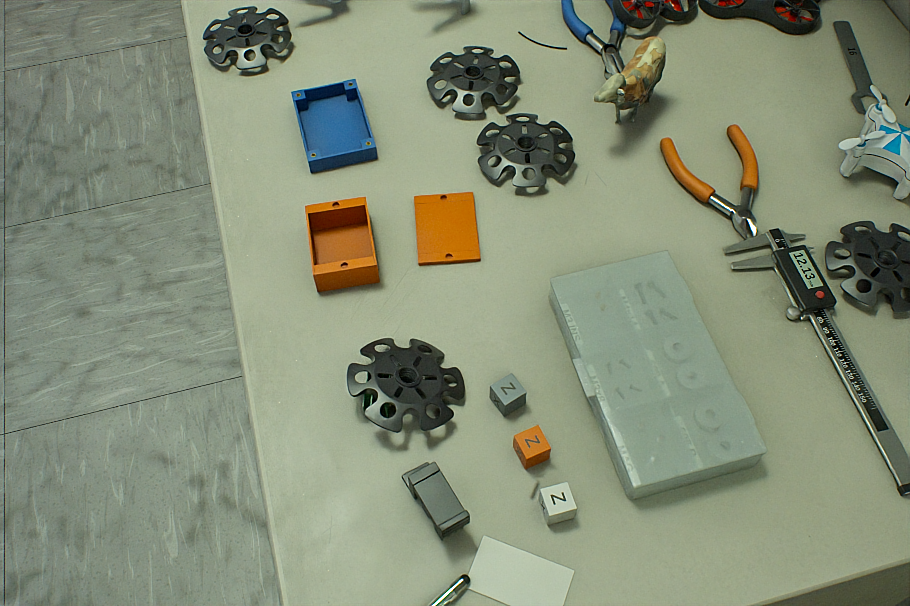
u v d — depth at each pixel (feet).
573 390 2.206
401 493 2.070
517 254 2.433
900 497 2.042
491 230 2.480
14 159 5.911
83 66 6.382
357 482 2.087
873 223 2.416
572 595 1.937
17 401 4.936
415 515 2.041
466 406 2.188
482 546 1.997
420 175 2.593
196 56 2.884
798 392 2.191
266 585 4.364
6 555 4.469
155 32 6.564
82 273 5.399
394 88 2.788
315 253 2.440
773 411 2.165
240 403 4.904
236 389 4.951
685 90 2.759
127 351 5.097
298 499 2.067
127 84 6.274
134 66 6.372
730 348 2.262
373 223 2.501
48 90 6.257
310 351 2.281
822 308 2.284
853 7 2.952
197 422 4.846
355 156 2.597
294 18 2.975
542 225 2.486
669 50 2.857
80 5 6.745
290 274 2.412
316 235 2.473
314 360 2.266
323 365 2.258
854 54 2.818
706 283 2.370
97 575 4.406
